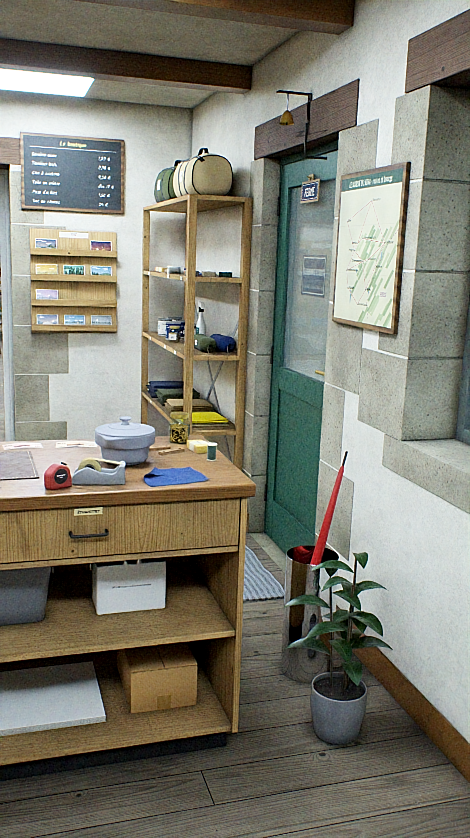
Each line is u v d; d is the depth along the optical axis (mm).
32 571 2341
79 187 5376
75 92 4805
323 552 2999
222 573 2524
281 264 4140
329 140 3436
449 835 2179
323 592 2866
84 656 2860
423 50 2539
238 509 2309
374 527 2983
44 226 5380
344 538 3242
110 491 2165
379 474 2931
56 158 5293
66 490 2159
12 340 5846
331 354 3318
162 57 4083
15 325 5464
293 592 2891
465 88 2557
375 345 2934
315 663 2922
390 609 2877
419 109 2582
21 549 2142
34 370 5565
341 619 2590
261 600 3634
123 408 5816
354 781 2391
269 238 4177
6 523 2115
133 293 5658
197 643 2880
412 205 2642
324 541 2987
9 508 2088
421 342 2705
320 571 2844
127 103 5371
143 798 2283
